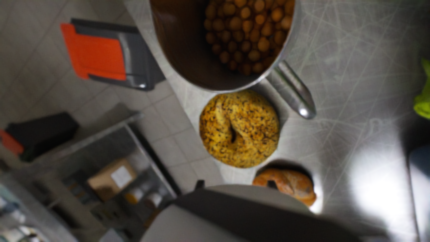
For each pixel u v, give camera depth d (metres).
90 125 1.862
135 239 2.370
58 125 1.767
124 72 0.797
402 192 0.222
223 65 0.205
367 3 0.156
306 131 0.226
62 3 1.292
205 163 1.568
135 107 1.532
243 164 0.234
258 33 0.172
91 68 0.819
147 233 0.060
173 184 1.863
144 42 0.740
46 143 1.726
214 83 0.142
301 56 0.190
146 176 1.609
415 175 0.174
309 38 0.181
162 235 0.052
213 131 0.229
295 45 0.187
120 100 1.552
